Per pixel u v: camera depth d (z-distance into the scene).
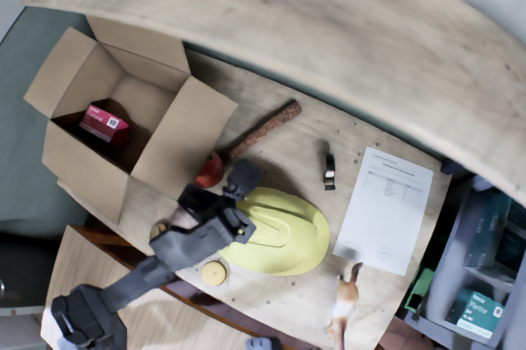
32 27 0.775
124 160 0.871
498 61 0.289
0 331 1.076
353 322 0.722
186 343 0.705
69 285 0.760
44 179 1.213
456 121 0.275
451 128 0.274
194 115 0.694
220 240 0.453
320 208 0.802
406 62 0.294
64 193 1.400
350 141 0.837
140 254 1.704
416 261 0.746
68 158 0.695
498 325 0.335
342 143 0.838
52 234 1.389
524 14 0.250
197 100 0.696
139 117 0.901
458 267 0.691
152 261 0.449
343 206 0.798
